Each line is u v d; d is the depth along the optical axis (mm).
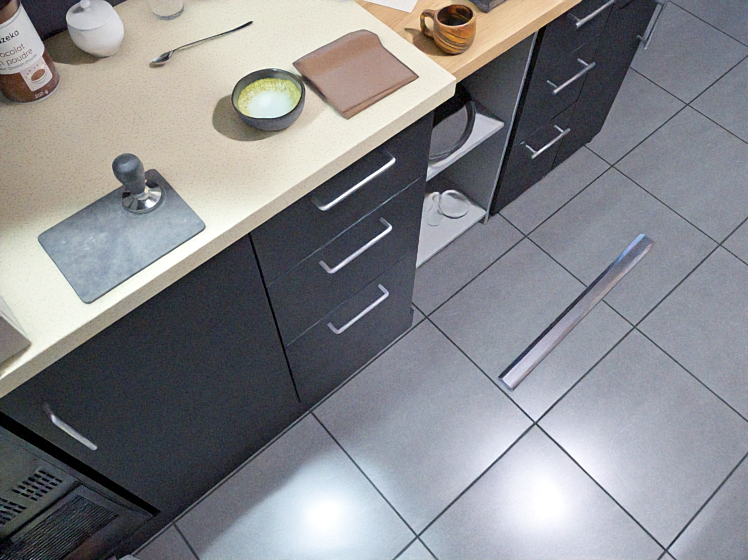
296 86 1038
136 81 1083
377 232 1340
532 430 1828
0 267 897
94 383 1005
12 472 1039
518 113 1726
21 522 1169
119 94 1067
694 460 1787
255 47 1126
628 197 2248
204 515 1710
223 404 1398
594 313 2018
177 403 1245
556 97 1808
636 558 1659
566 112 1945
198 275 1000
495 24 1353
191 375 1207
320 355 1599
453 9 1295
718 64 2587
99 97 1064
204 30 1148
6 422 978
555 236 2164
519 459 1787
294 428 1830
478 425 1836
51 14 1111
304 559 1656
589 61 1795
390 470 1771
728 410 1860
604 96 2084
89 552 1477
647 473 1768
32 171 984
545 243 2150
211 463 1590
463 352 1951
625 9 1720
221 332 1173
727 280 2079
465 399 1875
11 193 963
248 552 1665
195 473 1562
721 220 2199
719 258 2121
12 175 980
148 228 924
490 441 1812
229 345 1230
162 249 906
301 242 1150
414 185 1308
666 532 1691
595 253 2131
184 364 1160
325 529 1693
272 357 1407
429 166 1693
